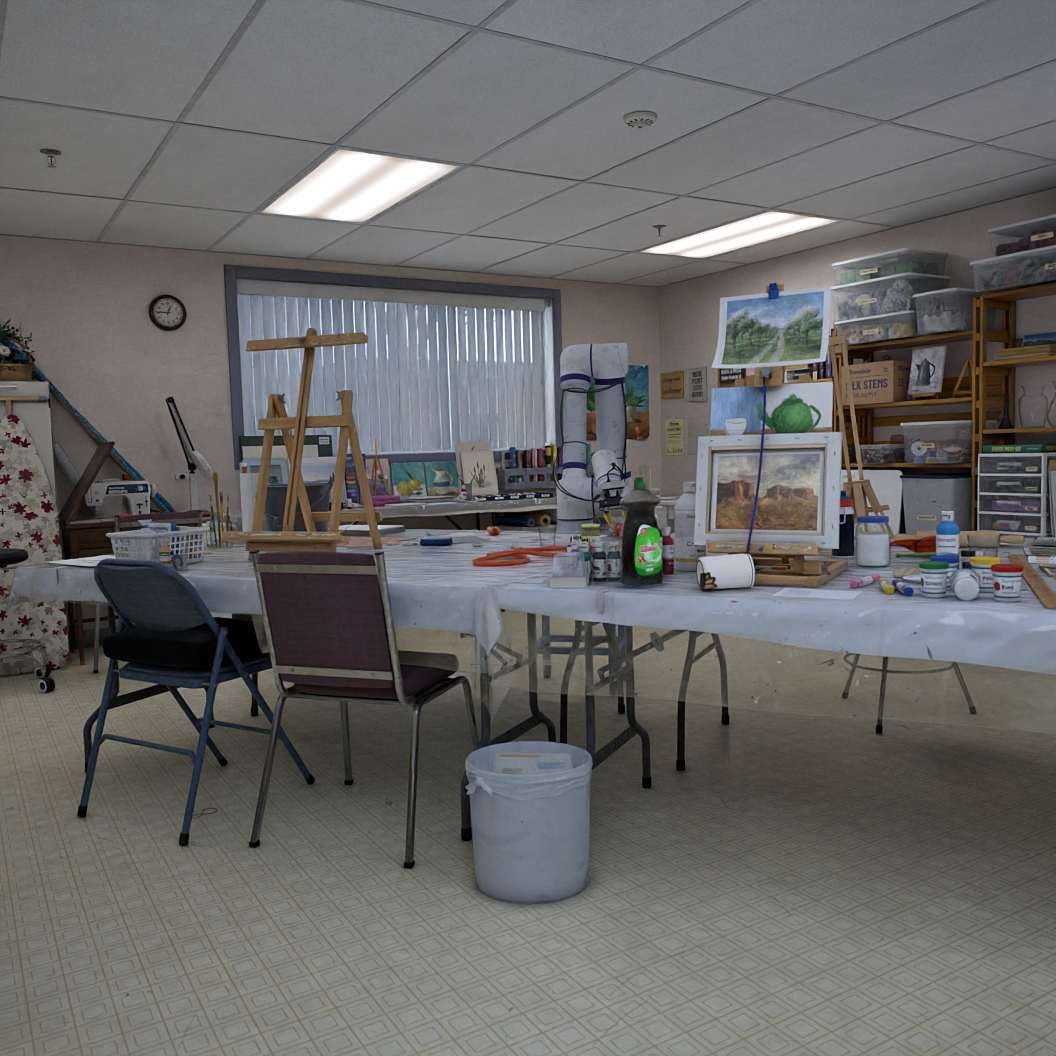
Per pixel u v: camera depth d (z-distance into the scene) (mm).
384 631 2494
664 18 2809
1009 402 5111
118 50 2917
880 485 5524
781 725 3637
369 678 2548
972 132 3948
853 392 5652
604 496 3804
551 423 7200
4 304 5255
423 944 2096
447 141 3870
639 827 2704
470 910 2244
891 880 2336
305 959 2047
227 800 3010
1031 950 2001
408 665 2751
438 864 2499
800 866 2427
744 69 3210
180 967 2029
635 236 5715
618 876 2400
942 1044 1699
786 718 3727
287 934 2156
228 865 2530
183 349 5754
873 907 2204
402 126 3677
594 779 3105
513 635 5546
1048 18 2885
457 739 3578
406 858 2483
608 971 1967
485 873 2308
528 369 7085
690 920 2168
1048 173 4603
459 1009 1848
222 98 3342
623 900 2272
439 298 6612
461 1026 1793
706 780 3066
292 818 2845
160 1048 1752
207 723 2725
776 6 2753
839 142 4038
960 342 5383
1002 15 2856
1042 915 2145
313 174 4281
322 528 3898
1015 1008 1800
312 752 3471
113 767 3366
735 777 3086
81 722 3958
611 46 2996
